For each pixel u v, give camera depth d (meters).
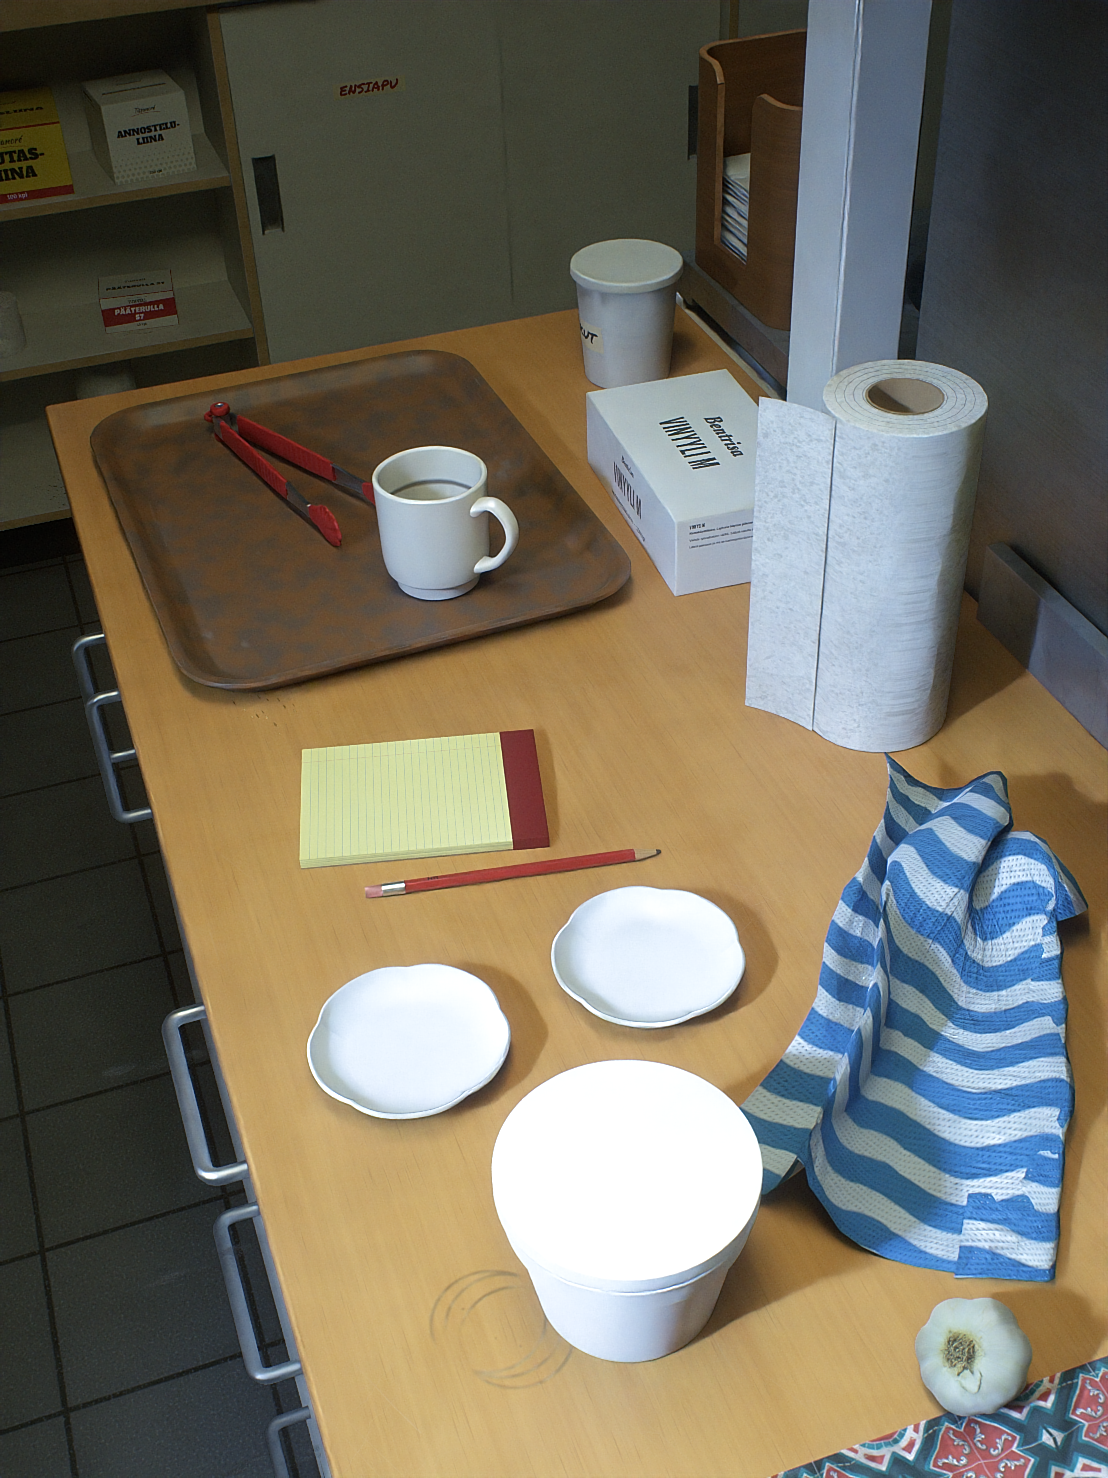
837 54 1.126
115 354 2.754
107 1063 2.072
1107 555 1.062
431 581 1.213
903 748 1.091
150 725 1.139
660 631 1.205
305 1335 0.781
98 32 2.659
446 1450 0.735
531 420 1.452
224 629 1.214
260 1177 0.850
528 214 2.874
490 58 2.678
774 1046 0.905
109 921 2.263
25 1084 2.050
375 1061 0.897
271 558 1.285
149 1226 1.886
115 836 2.395
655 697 1.145
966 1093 0.861
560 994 0.939
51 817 2.431
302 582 1.258
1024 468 1.128
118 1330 1.787
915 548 0.997
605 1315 0.728
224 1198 1.912
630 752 1.101
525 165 2.822
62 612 2.837
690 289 1.608
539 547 1.285
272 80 2.586
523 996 0.939
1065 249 1.029
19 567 2.950
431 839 1.030
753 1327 0.777
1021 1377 0.719
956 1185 0.829
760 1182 0.731
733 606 1.226
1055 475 1.096
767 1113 0.867
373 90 2.645
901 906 0.920
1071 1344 0.765
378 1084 0.885
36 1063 2.075
